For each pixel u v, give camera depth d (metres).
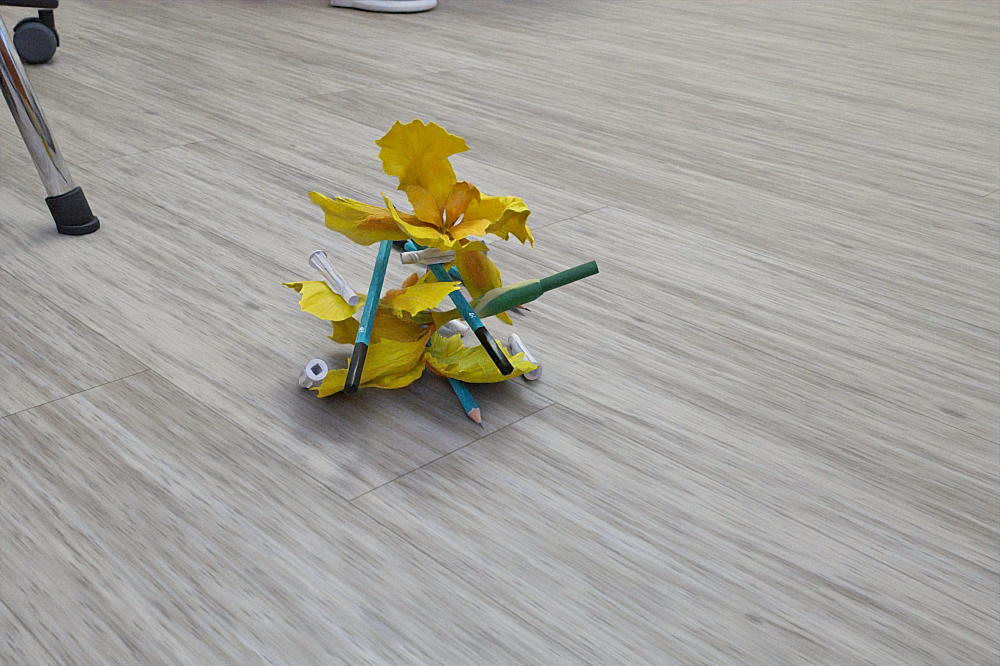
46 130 0.814
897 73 1.556
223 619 0.453
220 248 0.827
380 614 0.460
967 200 1.026
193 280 0.770
